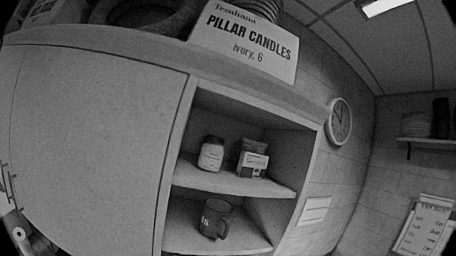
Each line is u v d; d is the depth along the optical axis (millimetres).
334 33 674
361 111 932
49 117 149
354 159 907
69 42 153
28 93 110
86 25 150
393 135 807
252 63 306
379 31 437
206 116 532
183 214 401
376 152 960
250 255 397
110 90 201
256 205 487
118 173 207
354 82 895
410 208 417
